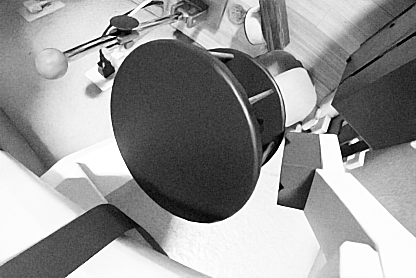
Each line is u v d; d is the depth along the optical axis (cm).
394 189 27.3
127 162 5.7
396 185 27.4
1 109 28.3
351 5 22.5
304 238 34.6
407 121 12.7
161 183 5.0
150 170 5.1
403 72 10.7
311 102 6.9
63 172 5.2
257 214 34.4
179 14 34.0
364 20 22.7
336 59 29.8
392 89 12.1
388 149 34.3
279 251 32.5
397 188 26.8
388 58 12.6
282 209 36.0
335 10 24.4
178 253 28.6
